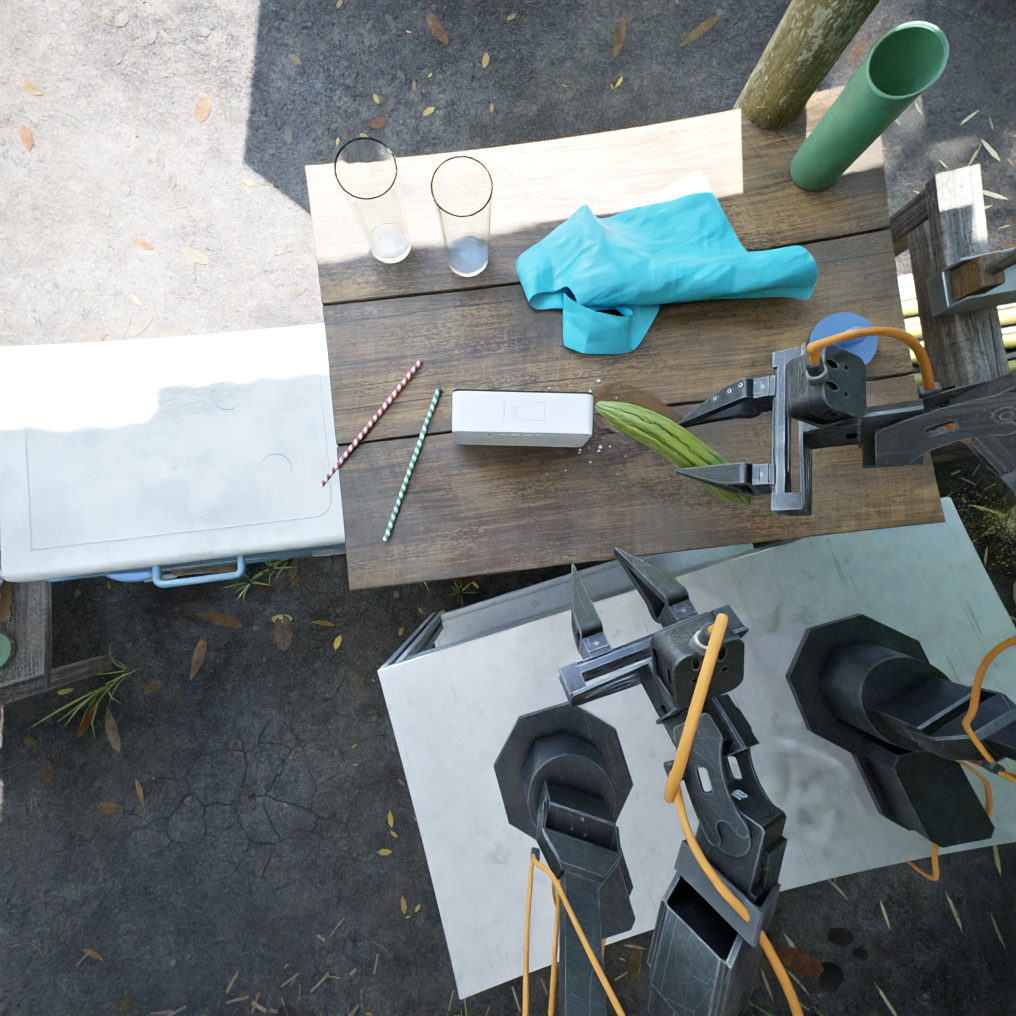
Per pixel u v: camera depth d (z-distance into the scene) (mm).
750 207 621
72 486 796
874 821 730
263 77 1621
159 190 1587
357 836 1404
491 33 1634
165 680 1446
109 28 1630
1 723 1439
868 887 1392
